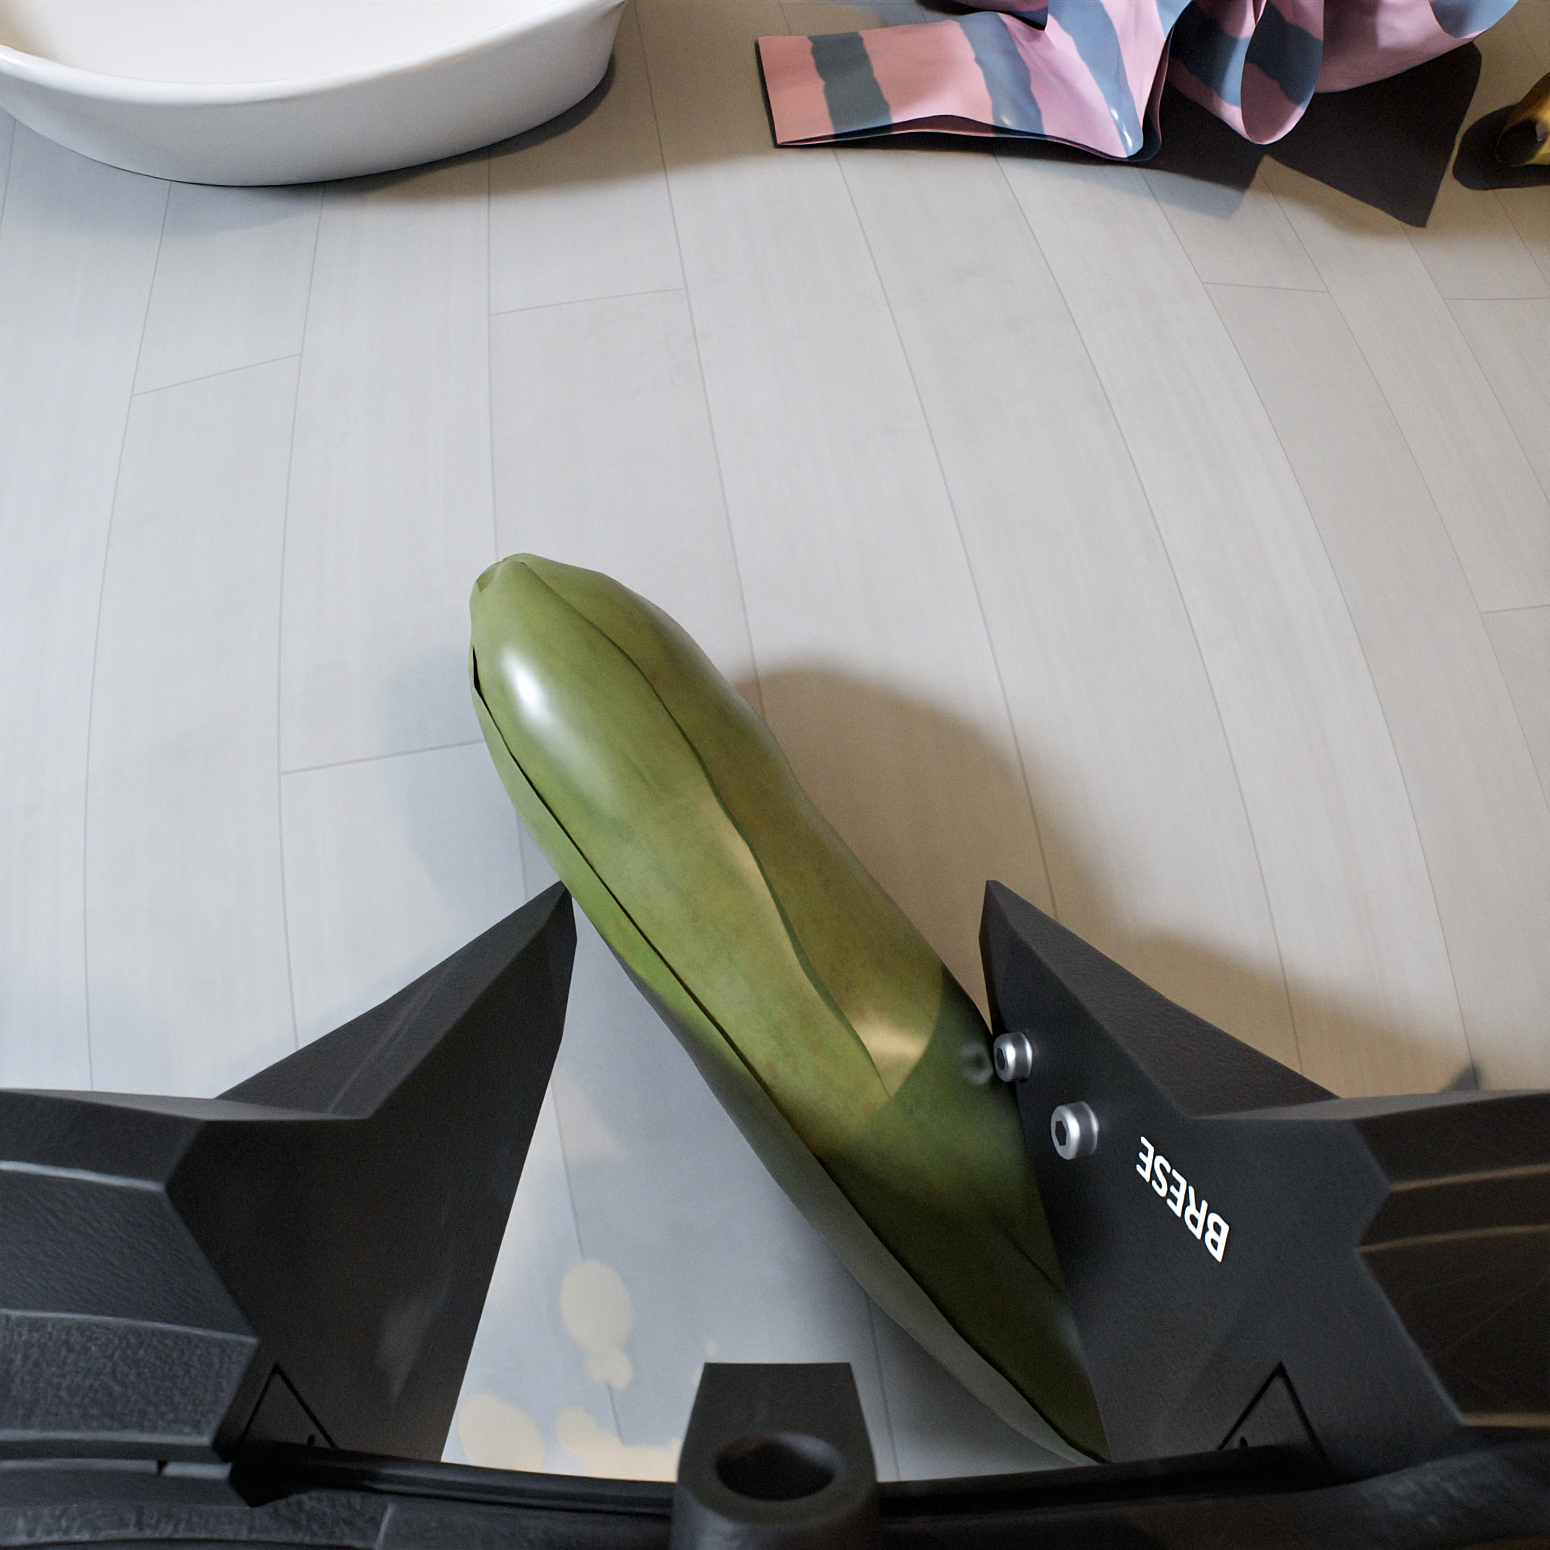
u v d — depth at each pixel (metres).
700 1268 0.127
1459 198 0.210
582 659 0.108
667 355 0.170
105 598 0.149
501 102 0.172
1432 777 0.157
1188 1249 0.068
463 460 0.161
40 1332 0.051
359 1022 0.085
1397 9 0.150
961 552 0.161
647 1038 0.136
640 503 0.160
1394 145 0.214
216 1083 0.128
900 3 0.214
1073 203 0.192
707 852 0.105
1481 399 0.188
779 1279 0.127
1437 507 0.176
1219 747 0.155
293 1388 0.056
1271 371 0.182
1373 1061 0.141
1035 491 0.166
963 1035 0.107
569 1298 0.123
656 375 0.168
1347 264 0.197
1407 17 0.150
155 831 0.138
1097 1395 0.083
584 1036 0.135
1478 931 0.149
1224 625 0.162
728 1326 0.124
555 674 0.108
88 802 0.139
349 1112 0.071
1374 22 0.157
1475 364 0.191
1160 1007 0.088
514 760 0.111
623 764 0.105
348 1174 0.067
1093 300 0.183
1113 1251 0.082
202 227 0.176
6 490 0.154
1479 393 0.188
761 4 0.209
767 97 0.196
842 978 0.104
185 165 0.171
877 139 0.194
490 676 0.112
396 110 0.160
